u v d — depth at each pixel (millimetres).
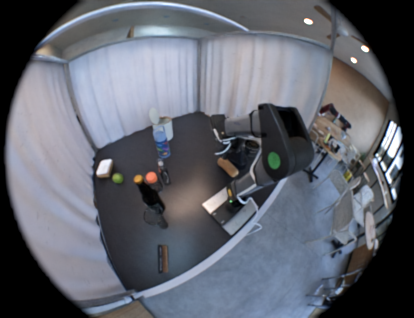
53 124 191
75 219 196
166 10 1026
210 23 1966
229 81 775
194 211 452
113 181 525
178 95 977
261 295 449
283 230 1042
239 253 912
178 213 441
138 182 288
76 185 313
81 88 396
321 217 1020
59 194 172
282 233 1014
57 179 177
